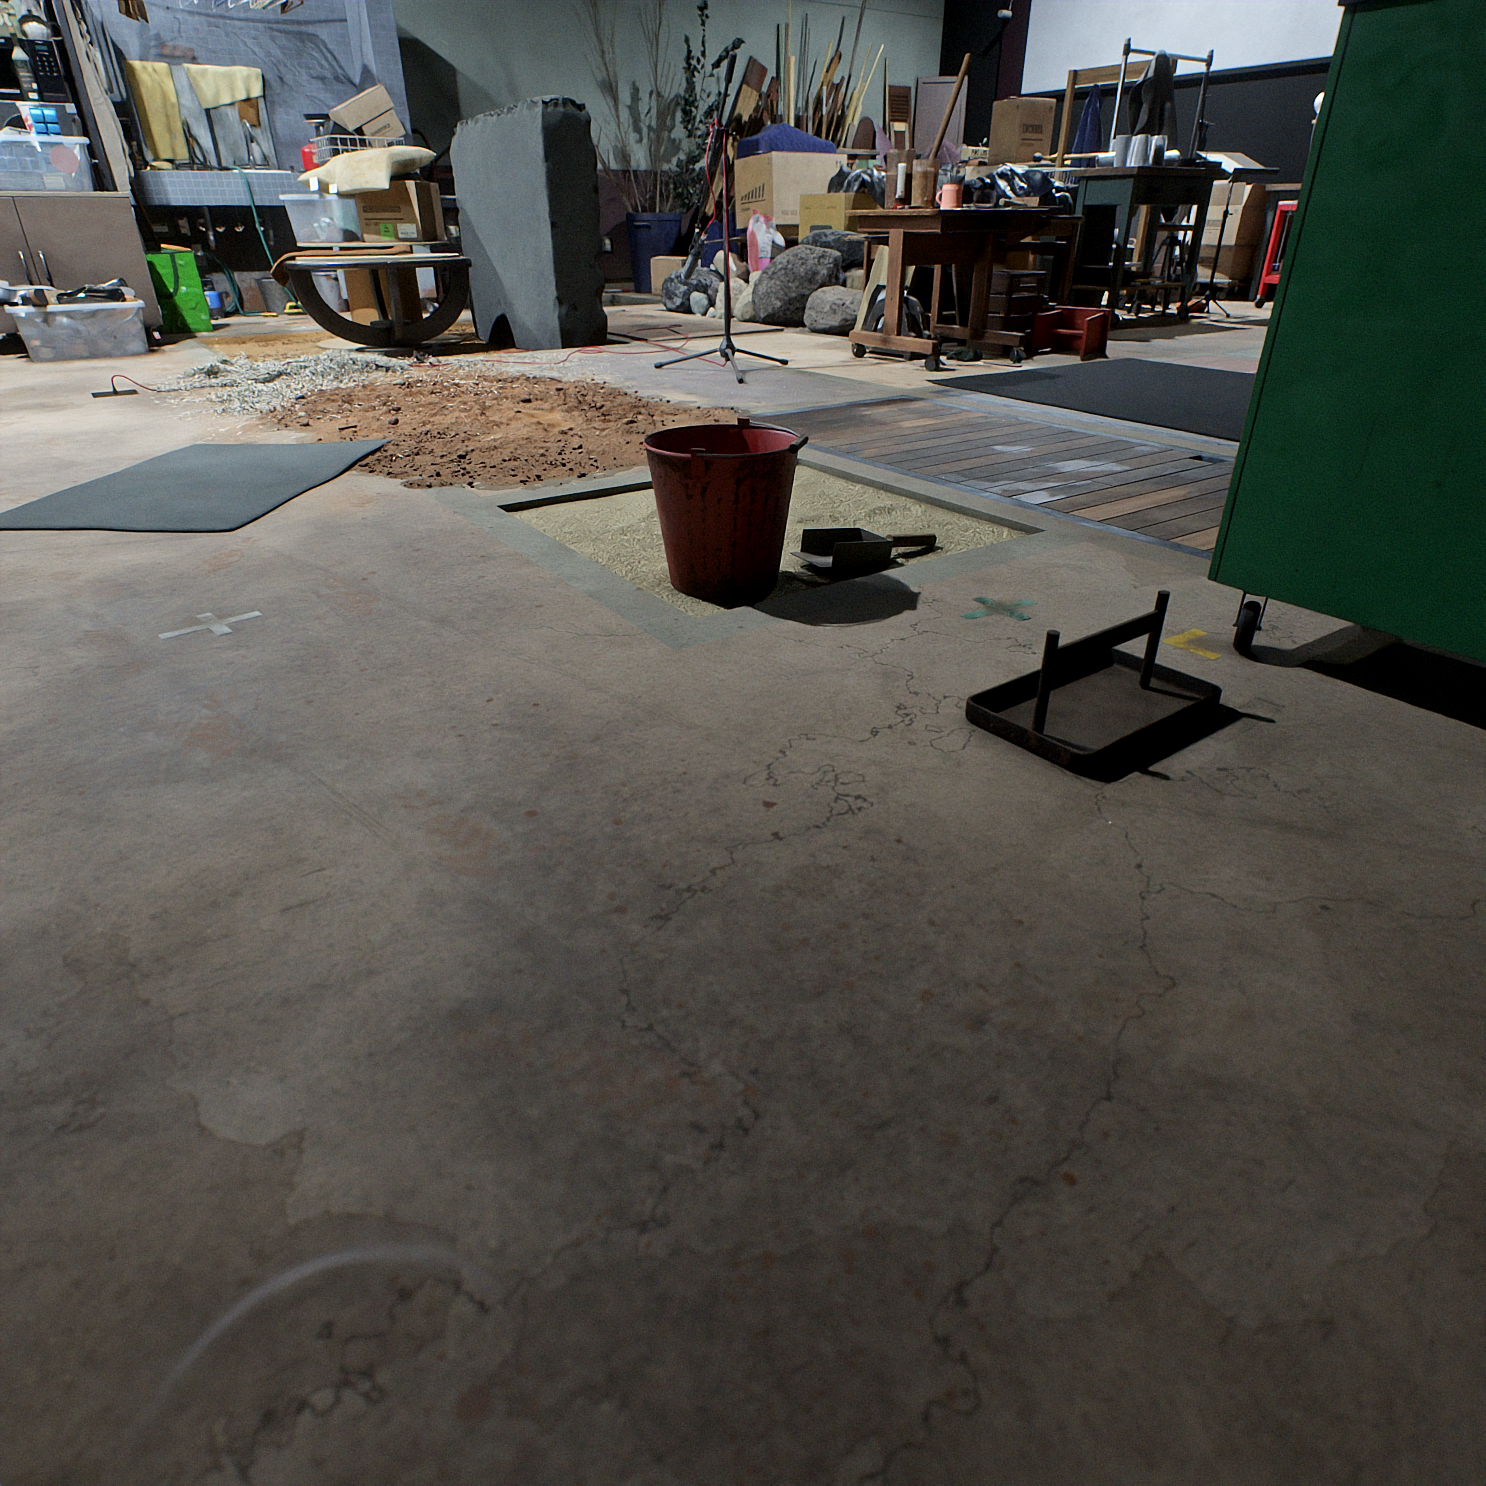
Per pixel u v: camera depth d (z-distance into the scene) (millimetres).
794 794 1144
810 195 6864
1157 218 6232
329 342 5601
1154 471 2576
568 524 2220
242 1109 743
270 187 6448
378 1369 575
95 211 4844
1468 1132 719
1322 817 1096
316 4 6566
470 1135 721
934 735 1273
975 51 9618
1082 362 4492
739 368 4367
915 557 2004
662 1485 521
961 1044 798
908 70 9737
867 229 4353
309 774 1191
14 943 915
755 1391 563
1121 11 8313
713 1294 613
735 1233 650
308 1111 741
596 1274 625
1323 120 1199
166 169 6440
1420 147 1127
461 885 991
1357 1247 640
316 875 1007
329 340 5694
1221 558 1467
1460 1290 614
